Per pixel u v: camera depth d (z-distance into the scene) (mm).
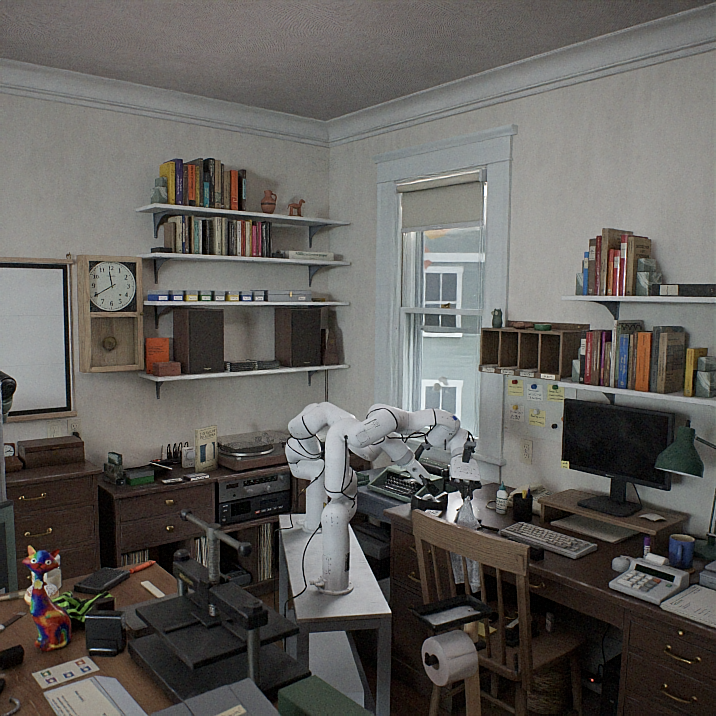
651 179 2668
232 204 3613
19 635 1648
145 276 3601
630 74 2707
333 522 2330
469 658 1727
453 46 2824
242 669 1451
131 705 1371
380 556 3455
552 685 2642
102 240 3443
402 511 2876
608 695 2367
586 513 2577
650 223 2683
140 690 1431
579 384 2706
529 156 3113
